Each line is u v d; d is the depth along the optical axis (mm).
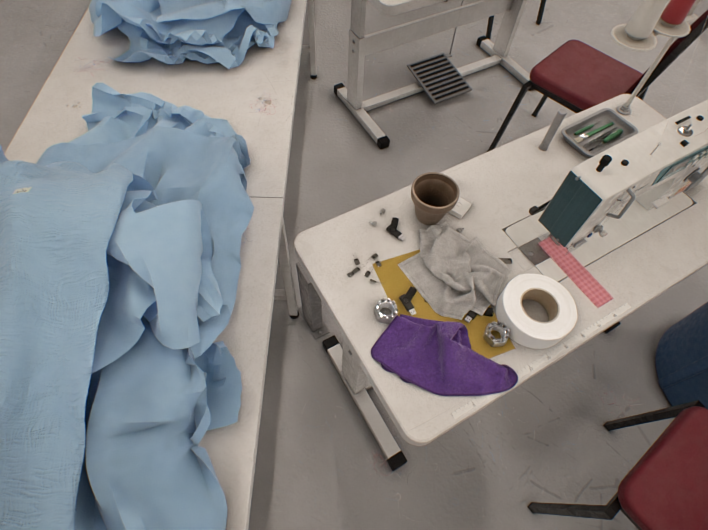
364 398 1590
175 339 726
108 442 696
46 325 703
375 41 2192
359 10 1960
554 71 1923
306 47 2434
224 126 1239
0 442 588
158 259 728
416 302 1004
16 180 769
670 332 1730
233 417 828
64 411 655
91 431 688
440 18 2291
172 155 1099
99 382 716
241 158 1091
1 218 726
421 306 999
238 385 852
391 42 2248
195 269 772
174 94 1341
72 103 1304
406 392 897
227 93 1353
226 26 1382
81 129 1249
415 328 956
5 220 721
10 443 600
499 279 1028
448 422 869
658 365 1714
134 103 1231
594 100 1830
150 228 765
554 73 1916
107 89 1212
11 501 567
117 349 723
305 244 1075
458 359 896
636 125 1348
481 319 988
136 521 657
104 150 1139
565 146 1288
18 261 691
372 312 987
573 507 1228
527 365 936
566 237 998
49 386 665
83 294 718
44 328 700
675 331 1689
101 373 723
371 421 1549
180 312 719
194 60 1431
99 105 1238
